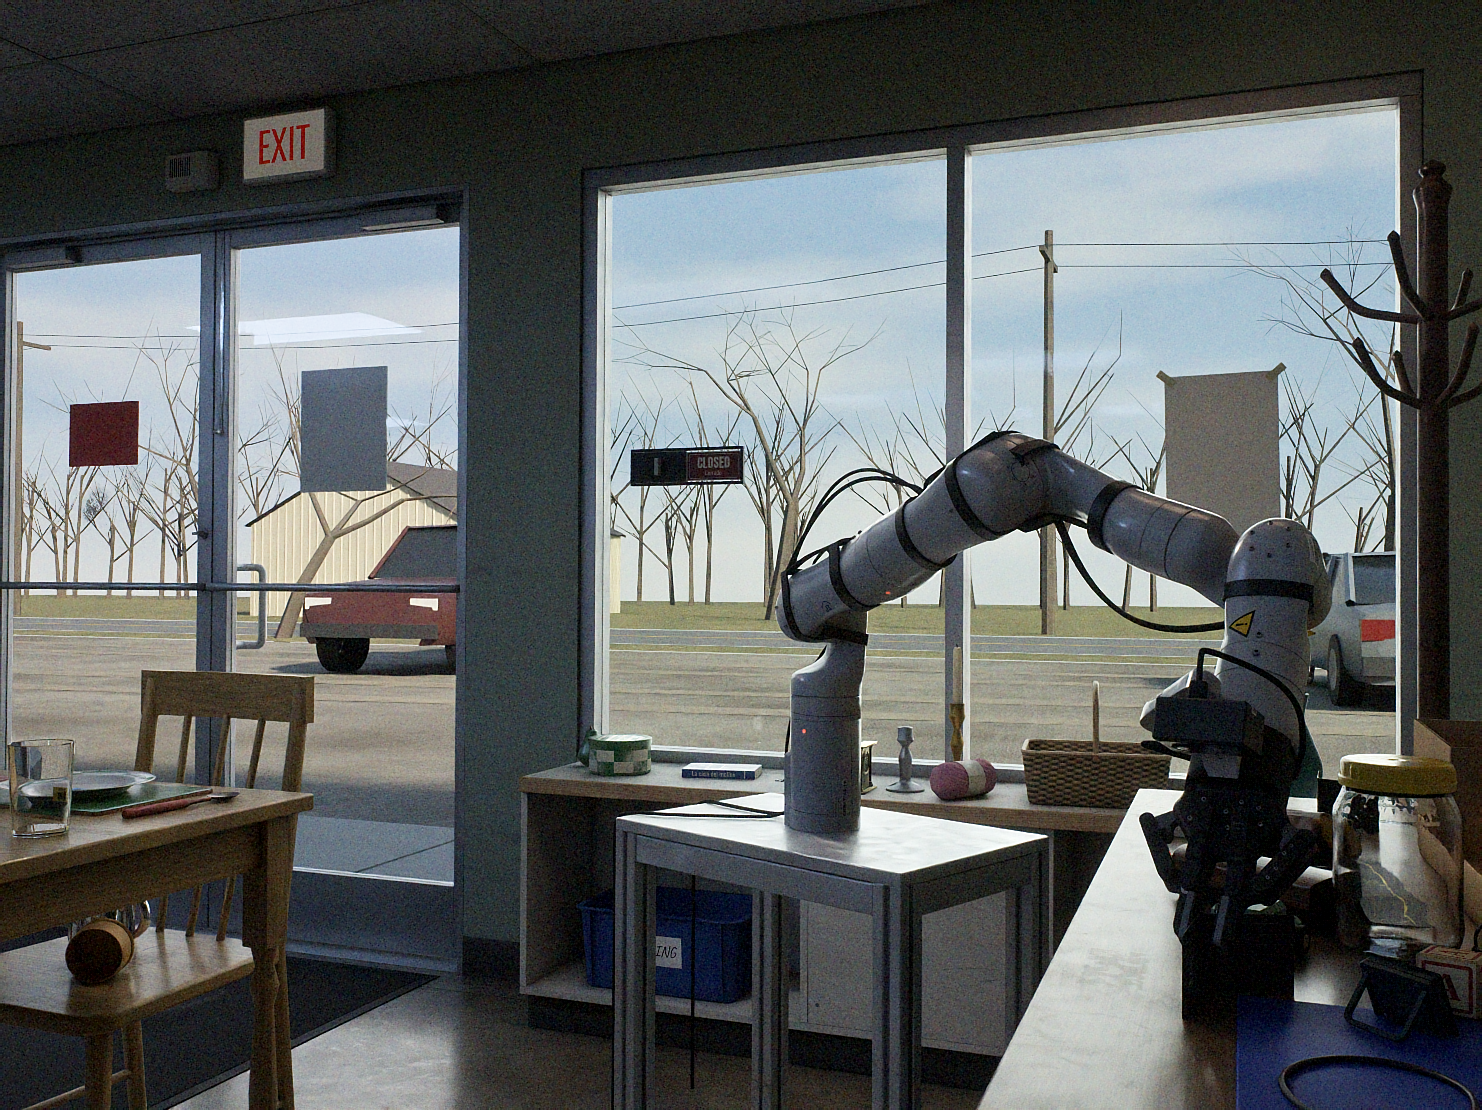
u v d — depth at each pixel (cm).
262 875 186.0
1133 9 297.5
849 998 281.2
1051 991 96.6
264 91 371.8
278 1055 220.0
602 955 307.5
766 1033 193.1
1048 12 304.2
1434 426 209.3
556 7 316.5
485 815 354.0
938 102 313.1
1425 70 276.4
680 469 339.7
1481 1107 74.8
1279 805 97.9
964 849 156.6
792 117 326.1
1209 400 295.5
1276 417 290.5
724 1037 295.5
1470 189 273.0
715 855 163.6
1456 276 273.7
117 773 194.6
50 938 386.5
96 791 180.8
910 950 145.2
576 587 345.3
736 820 175.0
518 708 350.9
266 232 392.0
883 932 145.0
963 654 310.5
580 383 346.7
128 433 412.0
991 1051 270.4
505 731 352.2
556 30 329.6
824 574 159.9
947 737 311.2
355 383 382.0
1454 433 273.4
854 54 320.6
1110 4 299.3
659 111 338.9
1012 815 268.4
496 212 355.6
